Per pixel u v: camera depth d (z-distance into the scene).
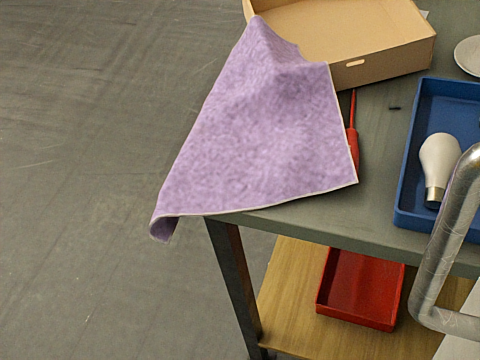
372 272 1.372
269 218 0.717
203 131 0.819
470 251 0.649
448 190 0.172
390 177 0.732
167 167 1.980
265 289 1.386
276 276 1.405
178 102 2.191
